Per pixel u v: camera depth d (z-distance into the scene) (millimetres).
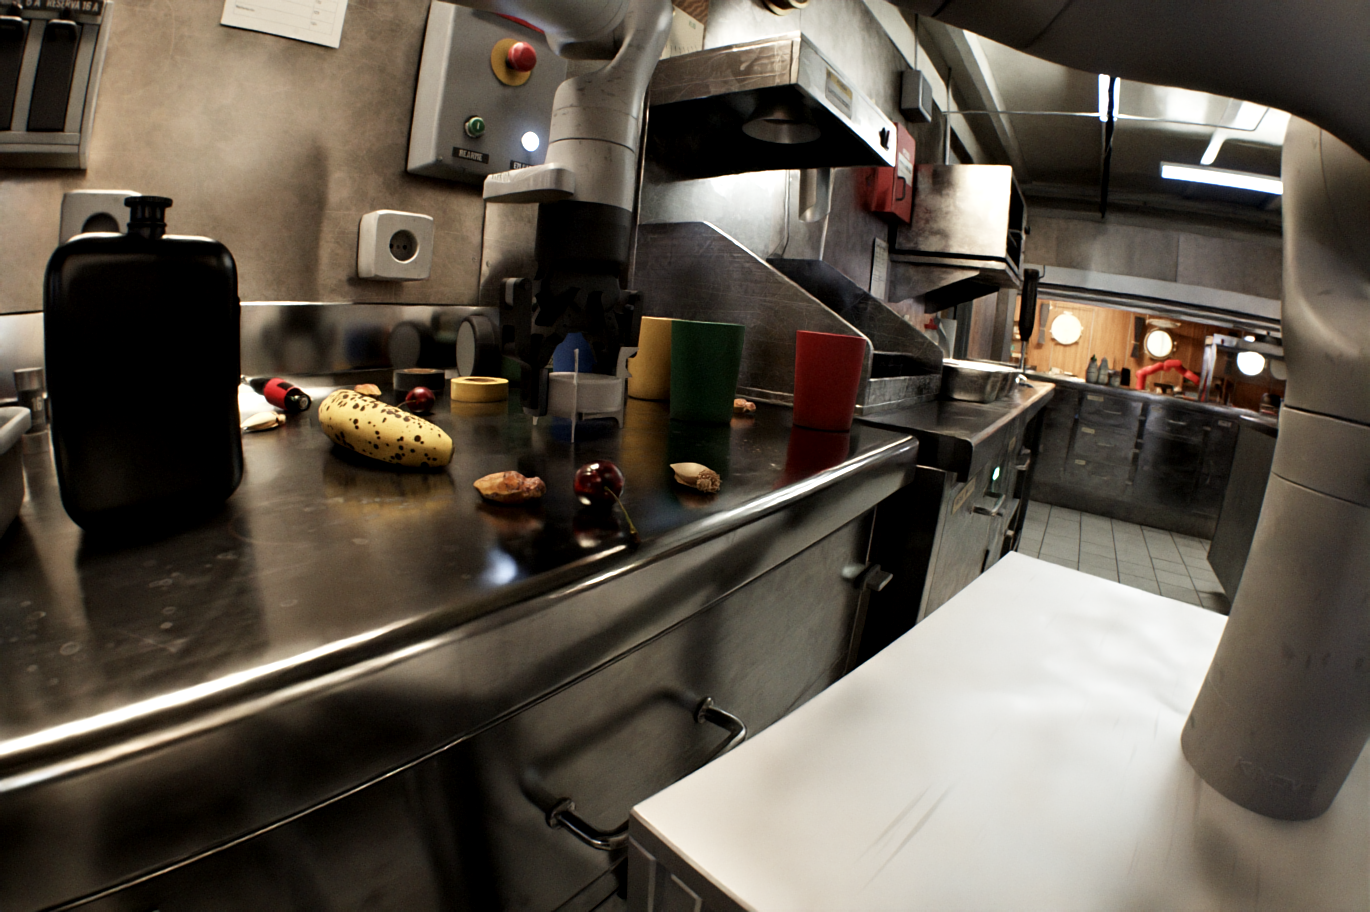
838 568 540
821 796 206
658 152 881
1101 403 3488
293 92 523
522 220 839
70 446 165
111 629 127
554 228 422
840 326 715
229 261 223
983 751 231
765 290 769
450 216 740
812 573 487
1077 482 3644
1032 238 4169
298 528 228
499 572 214
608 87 400
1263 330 3185
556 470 362
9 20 210
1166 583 2448
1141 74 133
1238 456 2165
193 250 204
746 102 952
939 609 374
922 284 2107
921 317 2621
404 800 194
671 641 329
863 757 230
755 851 178
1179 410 3172
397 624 168
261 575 182
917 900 155
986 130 3246
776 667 468
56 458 164
